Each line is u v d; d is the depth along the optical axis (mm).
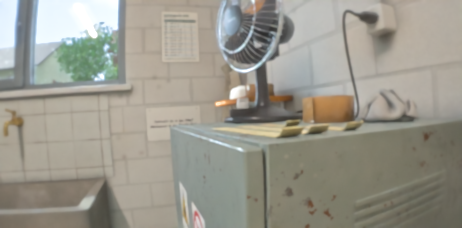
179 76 1404
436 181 293
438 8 372
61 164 1207
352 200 239
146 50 1343
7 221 705
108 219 1214
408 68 458
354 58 606
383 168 252
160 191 1384
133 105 1332
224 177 257
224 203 263
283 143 211
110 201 1299
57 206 1155
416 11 418
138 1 1318
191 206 473
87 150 1250
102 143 1275
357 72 602
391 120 356
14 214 714
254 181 206
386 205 254
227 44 701
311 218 223
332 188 229
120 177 1316
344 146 232
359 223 241
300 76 848
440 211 302
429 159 284
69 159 1221
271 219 210
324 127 253
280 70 970
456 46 352
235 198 229
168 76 1386
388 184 256
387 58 507
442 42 377
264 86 655
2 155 1102
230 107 1244
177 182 661
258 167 207
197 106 1433
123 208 1321
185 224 580
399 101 356
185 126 619
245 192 206
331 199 229
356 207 238
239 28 603
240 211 218
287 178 213
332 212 231
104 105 1274
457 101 362
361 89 594
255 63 661
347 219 238
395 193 258
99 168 1271
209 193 324
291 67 895
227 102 1003
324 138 225
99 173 1271
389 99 372
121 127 1314
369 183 246
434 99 409
